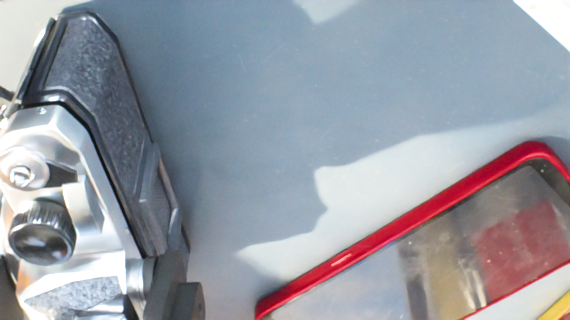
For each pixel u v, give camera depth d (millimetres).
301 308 374
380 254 349
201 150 319
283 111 306
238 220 347
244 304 389
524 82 298
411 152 321
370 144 318
